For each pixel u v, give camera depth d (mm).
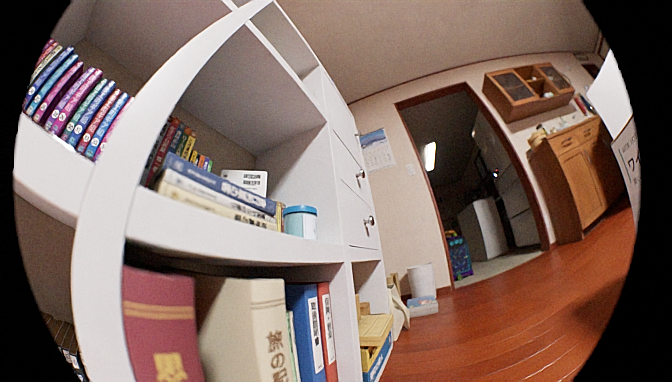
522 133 1090
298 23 1323
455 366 242
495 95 1213
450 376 211
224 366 99
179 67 115
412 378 265
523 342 159
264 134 523
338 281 326
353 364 237
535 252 875
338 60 1756
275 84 375
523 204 1189
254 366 89
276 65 331
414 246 1360
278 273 397
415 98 1881
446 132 2970
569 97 602
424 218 1403
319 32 1436
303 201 440
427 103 2351
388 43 1553
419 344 452
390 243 1470
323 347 245
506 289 581
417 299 956
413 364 334
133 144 76
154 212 85
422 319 701
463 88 1670
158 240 82
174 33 196
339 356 256
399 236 1455
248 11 249
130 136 74
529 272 588
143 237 73
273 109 442
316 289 295
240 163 540
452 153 3650
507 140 1178
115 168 62
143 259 211
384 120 1971
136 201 74
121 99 140
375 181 1759
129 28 125
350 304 300
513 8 657
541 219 810
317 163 464
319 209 410
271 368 93
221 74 320
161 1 121
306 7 1177
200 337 127
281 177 511
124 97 145
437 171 4425
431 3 1042
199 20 196
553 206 702
